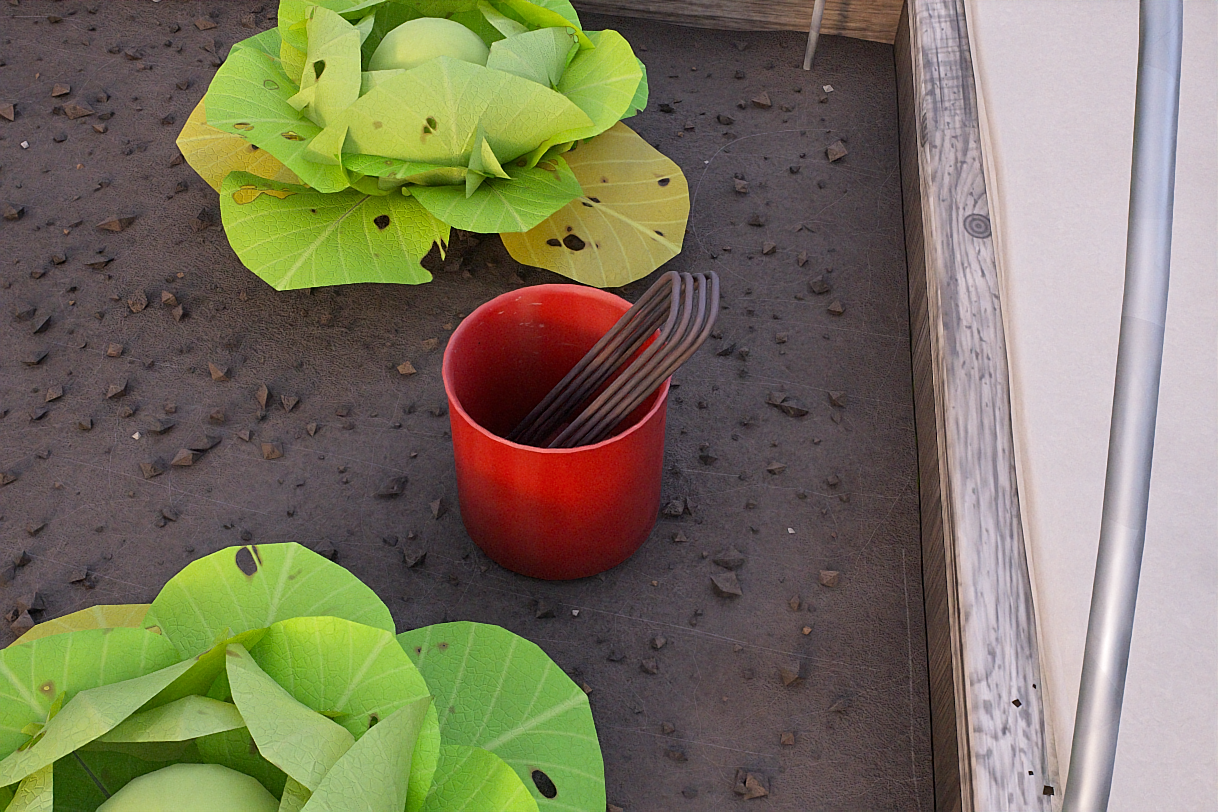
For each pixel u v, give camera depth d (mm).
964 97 701
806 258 691
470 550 574
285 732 417
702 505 591
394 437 609
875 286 684
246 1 822
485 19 713
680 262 694
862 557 579
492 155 631
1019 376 571
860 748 521
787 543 578
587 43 685
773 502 592
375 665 450
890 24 822
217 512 576
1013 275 611
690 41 825
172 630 484
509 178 639
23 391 614
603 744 518
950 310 600
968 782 463
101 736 426
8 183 706
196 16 810
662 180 737
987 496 534
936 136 679
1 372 621
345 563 566
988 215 642
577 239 704
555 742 482
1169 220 197
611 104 654
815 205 726
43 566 551
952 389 570
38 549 556
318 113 649
